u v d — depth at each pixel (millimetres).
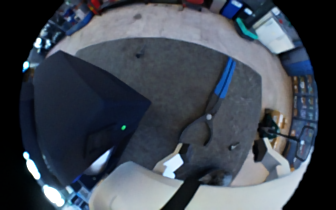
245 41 929
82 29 850
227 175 194
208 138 206
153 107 199
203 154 210
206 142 200
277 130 607
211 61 189
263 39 729
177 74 192
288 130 1131
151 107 199
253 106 199
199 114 201
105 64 188
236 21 767
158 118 201
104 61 187
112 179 56
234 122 203
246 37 859
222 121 203
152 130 204
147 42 184
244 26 671
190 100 198
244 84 193
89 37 905
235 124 204
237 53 964
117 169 69
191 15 902
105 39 934
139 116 130
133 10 872
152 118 201
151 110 199
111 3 615
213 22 909
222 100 189
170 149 208
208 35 945
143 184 50
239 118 202
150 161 212
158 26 933
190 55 188
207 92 196
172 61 190
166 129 203
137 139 206
